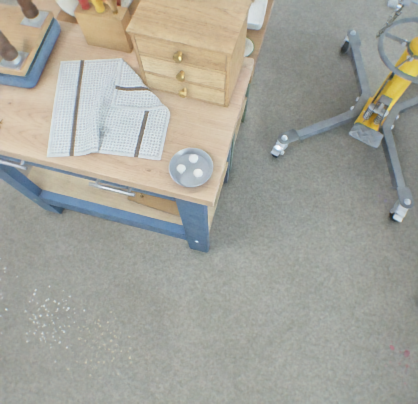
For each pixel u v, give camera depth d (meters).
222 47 0.746
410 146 1.794
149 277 1.583
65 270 1.603
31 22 0.956
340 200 1.696
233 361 1.451
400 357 1.442
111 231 1.666
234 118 0.916
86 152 0.880
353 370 1.429
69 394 1.421
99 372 1.447
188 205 1.035
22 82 0.928
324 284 1.555
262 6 1.160
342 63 1.995
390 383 1.409
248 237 1.640
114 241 1.648
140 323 1.513
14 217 1.703
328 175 1.745
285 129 1.847
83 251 1.634
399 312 1.505
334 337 1.475
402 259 1.587
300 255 1.604
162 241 1.642
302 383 1.416
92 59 0.998
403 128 1.833
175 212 1.420
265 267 1.588
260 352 1.461
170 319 1.516
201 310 1.527
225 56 0.760
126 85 0.953
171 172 0.848
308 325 1.495
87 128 0.907
